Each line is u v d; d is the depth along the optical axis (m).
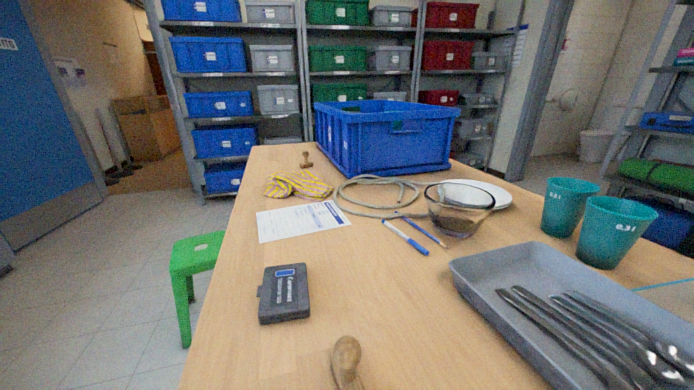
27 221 2.132
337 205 0.675
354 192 0.767
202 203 2.764
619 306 0.348
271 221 0.613
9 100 2.061
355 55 2.581
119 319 1.430
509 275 0.423
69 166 2.535
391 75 3.173
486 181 0.828
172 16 2.133
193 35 2.552
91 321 1.421
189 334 1.254
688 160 1.801
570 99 3.815
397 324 0.346
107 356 1.234
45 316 1.459
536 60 2.734
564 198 0.492
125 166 4.220
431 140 0.876
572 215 0.498
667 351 0.295
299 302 0.362
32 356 1.242
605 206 0.451
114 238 2.203
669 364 0.287
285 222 0.607
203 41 2.219
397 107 1.224
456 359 0.301
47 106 2.359
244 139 2.616
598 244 0.424
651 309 0.322
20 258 1.968
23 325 1.406
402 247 0.507
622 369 0.283
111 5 4.410
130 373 1.158
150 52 5.384
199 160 2.593
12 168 2.051
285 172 0.872
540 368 0.277
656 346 0.296
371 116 0.769
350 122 0.763
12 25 2.118
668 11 1.546
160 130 4.592
